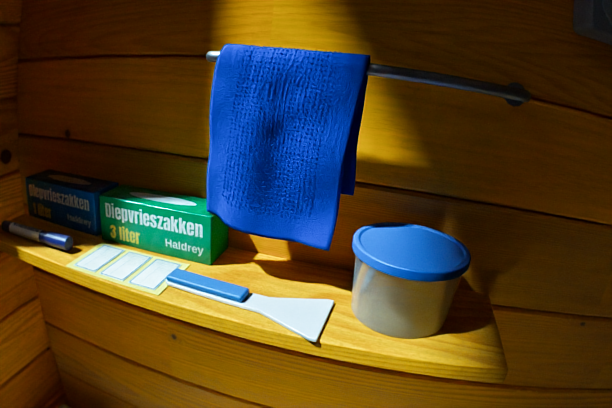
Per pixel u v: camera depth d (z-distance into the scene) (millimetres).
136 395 675
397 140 444
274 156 410
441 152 435
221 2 448
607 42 343
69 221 513
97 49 504
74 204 503
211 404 626
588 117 379
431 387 516
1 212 569
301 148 400
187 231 467
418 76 362
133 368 653
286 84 388
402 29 410
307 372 557
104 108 525
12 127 568
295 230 427
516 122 405
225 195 431
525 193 422
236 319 378
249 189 417
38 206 525
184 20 464
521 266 444
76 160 561
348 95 377
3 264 581
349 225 483
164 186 531
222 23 454
